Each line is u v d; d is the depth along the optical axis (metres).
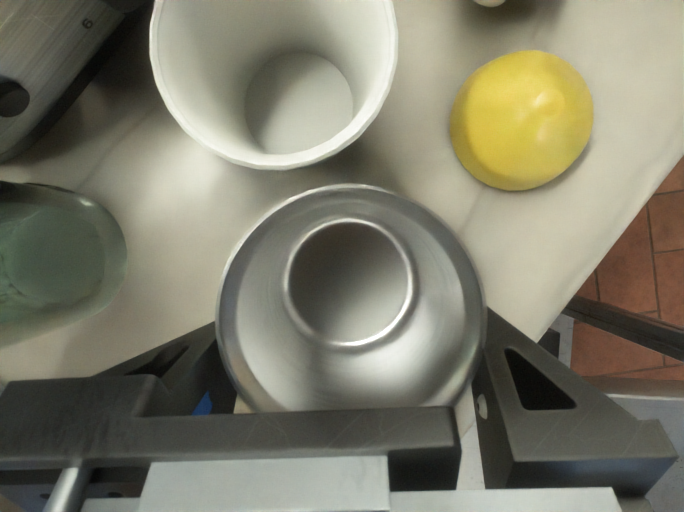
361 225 0.190
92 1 0.158
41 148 0.195
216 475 0.072
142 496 0.070
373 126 0.193
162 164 0.195
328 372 0.162
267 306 0.161
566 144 0.167
